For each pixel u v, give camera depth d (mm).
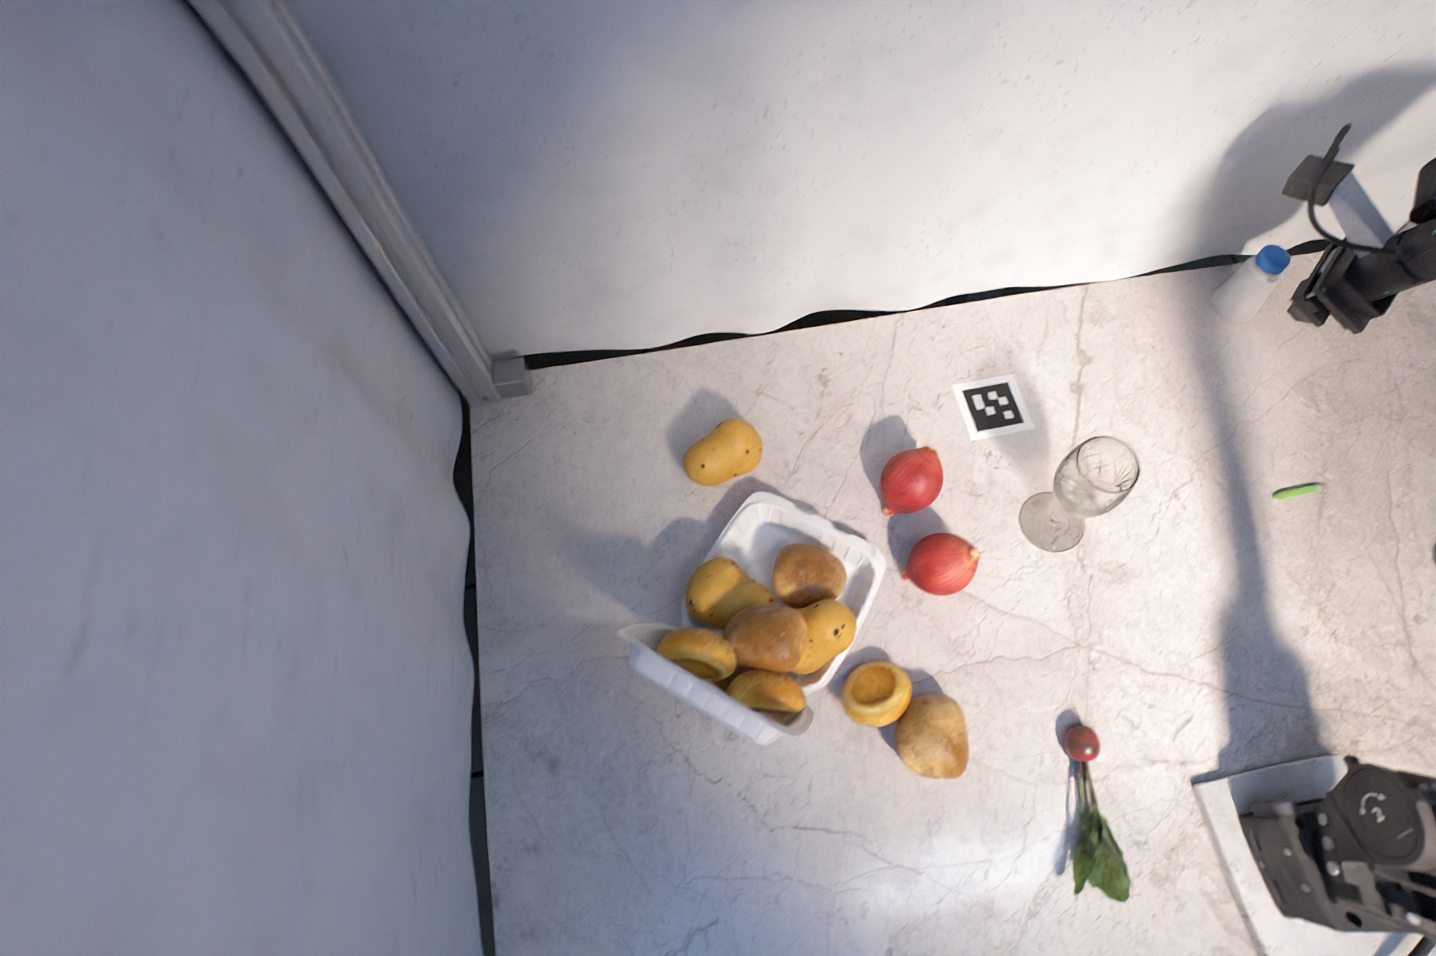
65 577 341
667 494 940
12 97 378
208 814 408
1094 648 861
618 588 891
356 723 582
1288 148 903
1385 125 894
